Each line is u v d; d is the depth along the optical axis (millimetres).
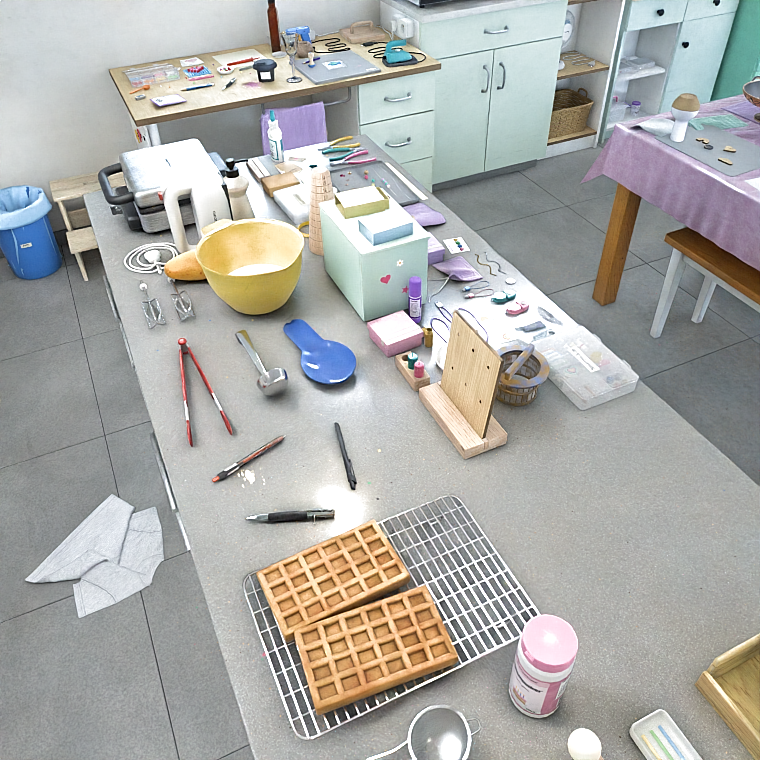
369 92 2923
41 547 2080
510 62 3330
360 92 2905
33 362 2721
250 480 1085
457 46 3161
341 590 897
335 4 3247
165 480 1230
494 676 848
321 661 828
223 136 3404
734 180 2118
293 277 1354
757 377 2559
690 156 2242
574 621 899
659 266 3115
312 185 1471
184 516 1038
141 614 1910
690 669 849
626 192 2562
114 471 2295
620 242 2699
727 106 2539
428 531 1008
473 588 938
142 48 3014
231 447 1139
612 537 992
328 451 1127
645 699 824
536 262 3162
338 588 899
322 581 909
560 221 3429
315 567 925
